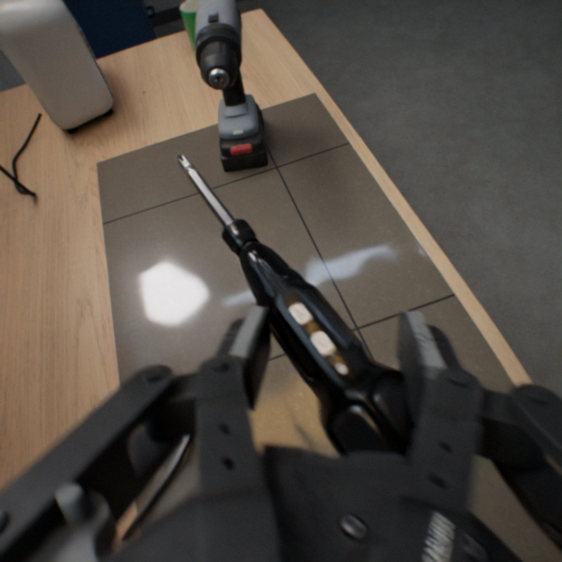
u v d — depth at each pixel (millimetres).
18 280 572
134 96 789
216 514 60
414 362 115
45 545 70
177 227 584
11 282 572
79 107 703
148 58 868
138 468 101
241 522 58
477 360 424
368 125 1974
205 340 480
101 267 563
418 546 53
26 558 68
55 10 581
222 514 60
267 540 55
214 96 749
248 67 788
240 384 101
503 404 96
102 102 720
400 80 2141
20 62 603
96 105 717
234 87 563
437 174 1743
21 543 66
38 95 657
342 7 2689
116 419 92
